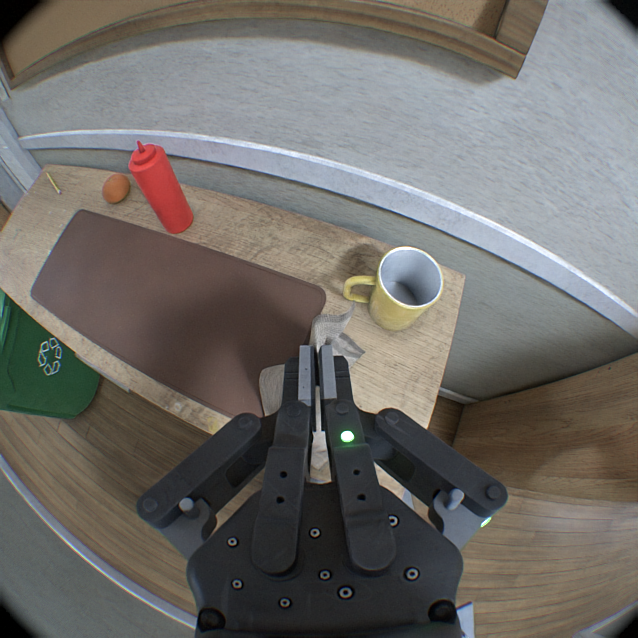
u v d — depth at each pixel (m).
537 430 0.687
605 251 0.300
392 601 0.060
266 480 0.089
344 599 0.061
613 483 0.339
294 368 0.146
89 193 0.522
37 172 0.630
